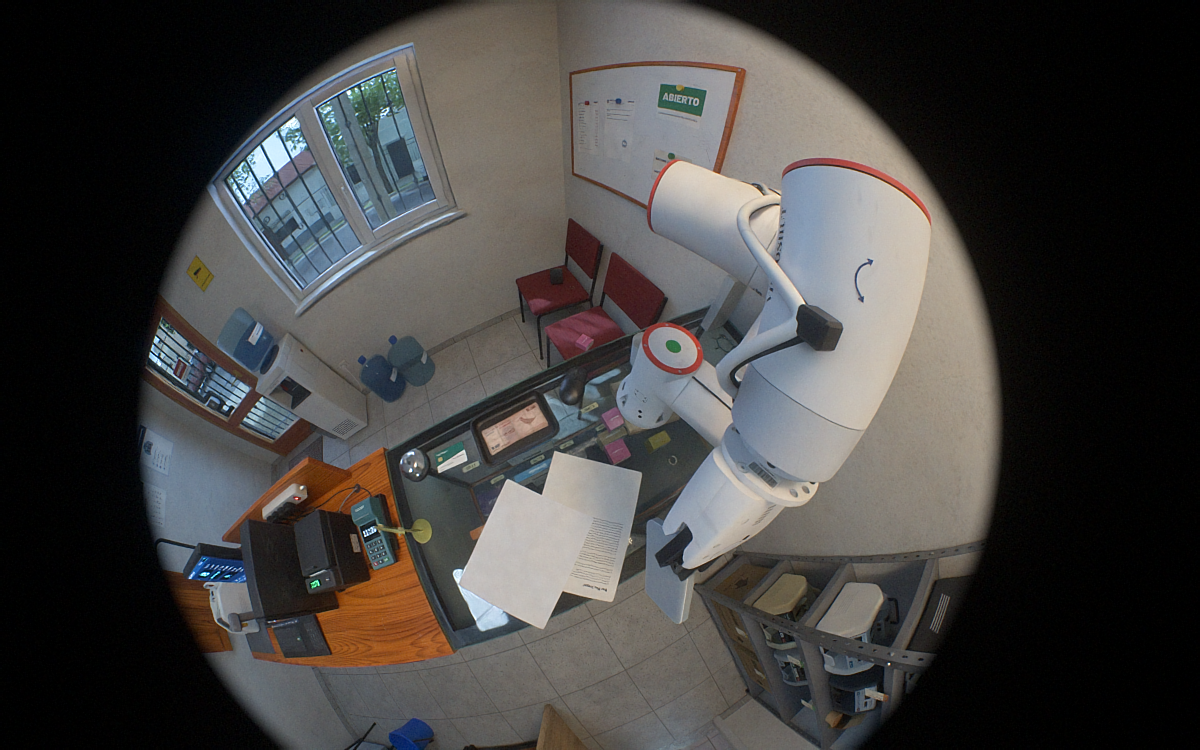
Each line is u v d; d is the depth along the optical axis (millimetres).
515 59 325
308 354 1073
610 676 1000
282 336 876
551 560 479
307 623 336
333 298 991
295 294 811
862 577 391
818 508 615
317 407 1181
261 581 197
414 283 1289
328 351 1231
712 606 1052
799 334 63
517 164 929
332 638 349
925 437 187
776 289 70
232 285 378
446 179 873
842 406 61
